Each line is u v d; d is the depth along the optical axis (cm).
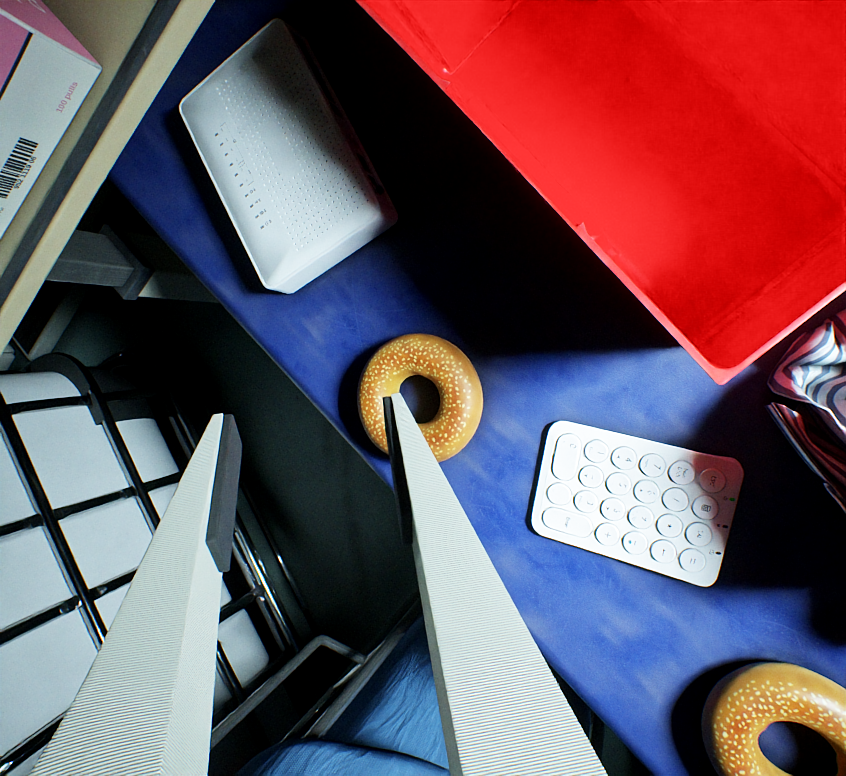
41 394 115.6
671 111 38.8
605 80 40.1
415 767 51.9
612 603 42.7
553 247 42.3
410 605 114.9
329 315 49.0
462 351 45.2
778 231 37.2
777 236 37.2
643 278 40.2
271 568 149.9
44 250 35.9
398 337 44.6
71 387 123.0
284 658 131.9
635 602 42.1
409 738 62.4
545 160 41.9
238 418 150.1
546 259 42.6
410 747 61.0
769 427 38.4
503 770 6.8
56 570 100.5
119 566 111.2
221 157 47.8
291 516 146.7
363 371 45.3
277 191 46.2
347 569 142.2
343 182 44.2
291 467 145.7
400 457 11.3
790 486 38.2
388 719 65.6
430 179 45.2
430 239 45.5
